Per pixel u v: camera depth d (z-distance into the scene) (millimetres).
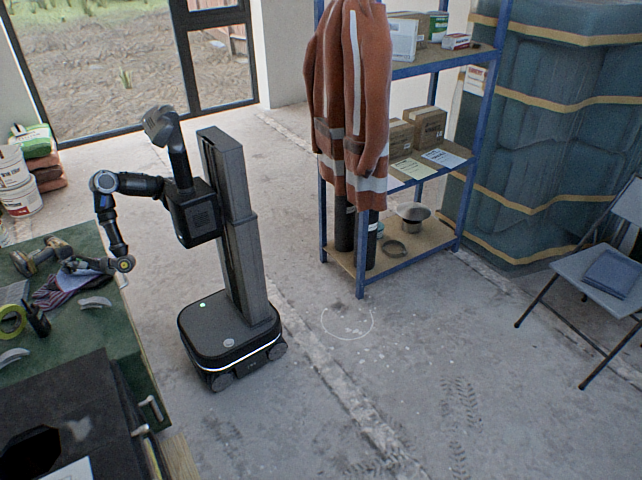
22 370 1356
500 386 1936
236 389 1961
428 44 2045
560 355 2061
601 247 2018
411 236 2653
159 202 3293
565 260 1948
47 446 1254
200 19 4195
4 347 1433
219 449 1734
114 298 1619
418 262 2652
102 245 1891
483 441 1731
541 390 1911
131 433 1020
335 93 1639
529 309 2162
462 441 1735
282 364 2068
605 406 1832
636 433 1725
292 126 4434
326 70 1610
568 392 1896
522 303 2349
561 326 2208
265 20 4290
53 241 1822
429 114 2286
